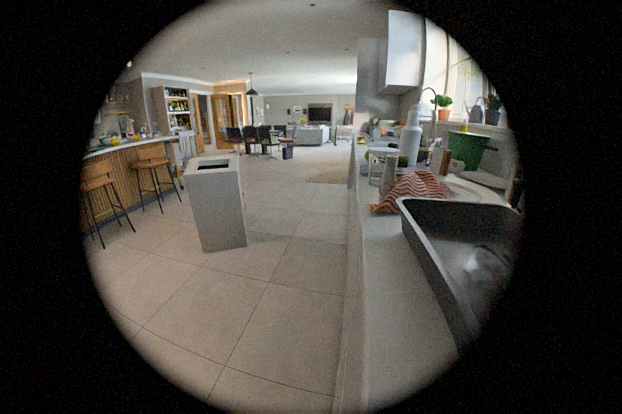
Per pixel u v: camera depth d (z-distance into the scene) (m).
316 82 7.239
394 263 0.266
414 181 0.450
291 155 5.668
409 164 0.812
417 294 0.215
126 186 2.306
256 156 6.024
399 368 0.142
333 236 1.942
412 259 0.273
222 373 0.824
